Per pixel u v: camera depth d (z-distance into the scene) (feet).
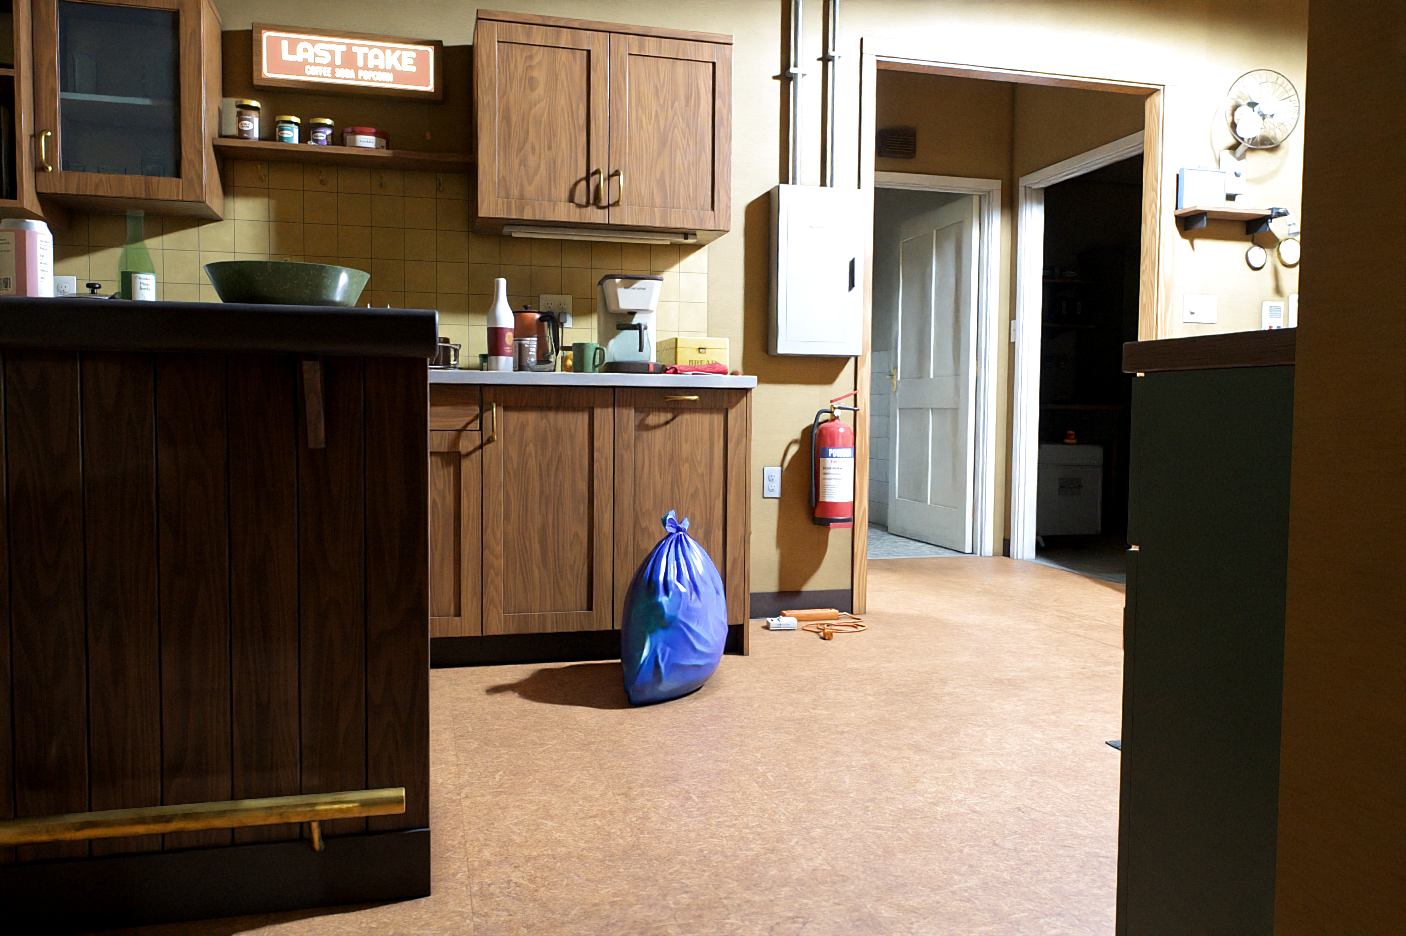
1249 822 2.908
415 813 5.566
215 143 10.714
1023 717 8.969
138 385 5.123
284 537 5.330
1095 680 10.241
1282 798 1.966
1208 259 14.582
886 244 23.929
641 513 10.788
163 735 5.234
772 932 5.224
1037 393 18.631
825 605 13.374
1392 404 1.741
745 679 10.150
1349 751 1.824
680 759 7.803
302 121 11.522
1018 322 18.567
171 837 5.266
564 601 10.632
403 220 11.818
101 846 5.187
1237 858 2.951
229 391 5.230
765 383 13.032
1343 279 1.832
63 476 5.060
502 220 11.199
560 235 11.607
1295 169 14.874
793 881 5.794
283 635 5.353
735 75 12.735
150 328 4.652
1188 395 3.133
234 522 5.266
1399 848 1.731
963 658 11.108
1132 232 27.424
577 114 11.233
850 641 11.879
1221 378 3.004
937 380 20.379
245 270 5.168
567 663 10.721
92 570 5.113
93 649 5.132
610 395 10.617
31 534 5.038
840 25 13.042
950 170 18.519
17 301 4.532
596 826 6.533
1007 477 19.019
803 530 13.259
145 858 5.210
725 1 12.657
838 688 9.852
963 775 7.517
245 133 10.975
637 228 11.611
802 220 12.673
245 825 4.959
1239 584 2.940
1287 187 14.855
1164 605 3.238
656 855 6.115
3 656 5.034
